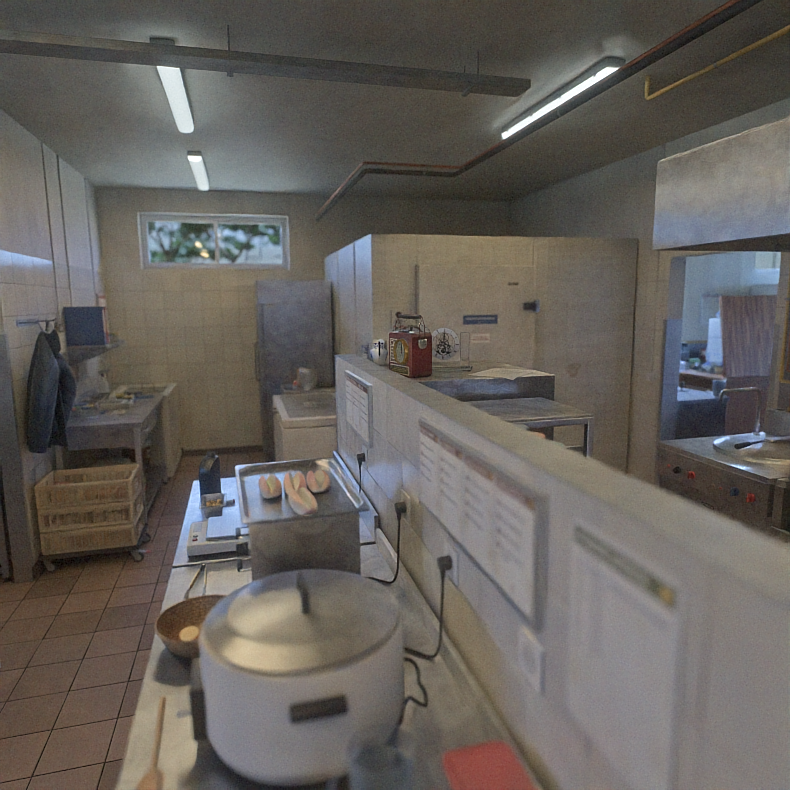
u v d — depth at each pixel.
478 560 1.201
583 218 5.817
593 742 0.841
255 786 1.065
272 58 2.673
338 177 5.808
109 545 3.962
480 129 4.226
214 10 2.462
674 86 3.051
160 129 4.138
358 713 1.052
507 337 4.743
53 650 3.022
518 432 1.203
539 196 6.629
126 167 5.280
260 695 1.008
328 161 5.140
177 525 4.708
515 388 2.492
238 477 1.770
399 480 1.855
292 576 1.310
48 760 2.295
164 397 5.680
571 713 0.896
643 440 5.110
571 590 0.878
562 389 5.038
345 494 1.655
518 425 1.499
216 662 1.052
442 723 1.218
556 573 0.927
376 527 2.139
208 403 6.758
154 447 5.786
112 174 5.559
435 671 1.389
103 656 2.967
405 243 4.494
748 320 6.408
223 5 2.422
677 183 3.180
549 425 2.025
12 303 3.687
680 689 0.668
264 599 1.204
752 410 6.549
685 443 3.536
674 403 4.891
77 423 4.328
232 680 1.026
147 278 6.396
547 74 3.205
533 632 1.014
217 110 3.743
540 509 0.939
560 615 0.922
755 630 0.564
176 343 6.571
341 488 1.708
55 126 4.041
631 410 5.248
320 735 1.023
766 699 0.555
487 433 1.198
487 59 2.996
